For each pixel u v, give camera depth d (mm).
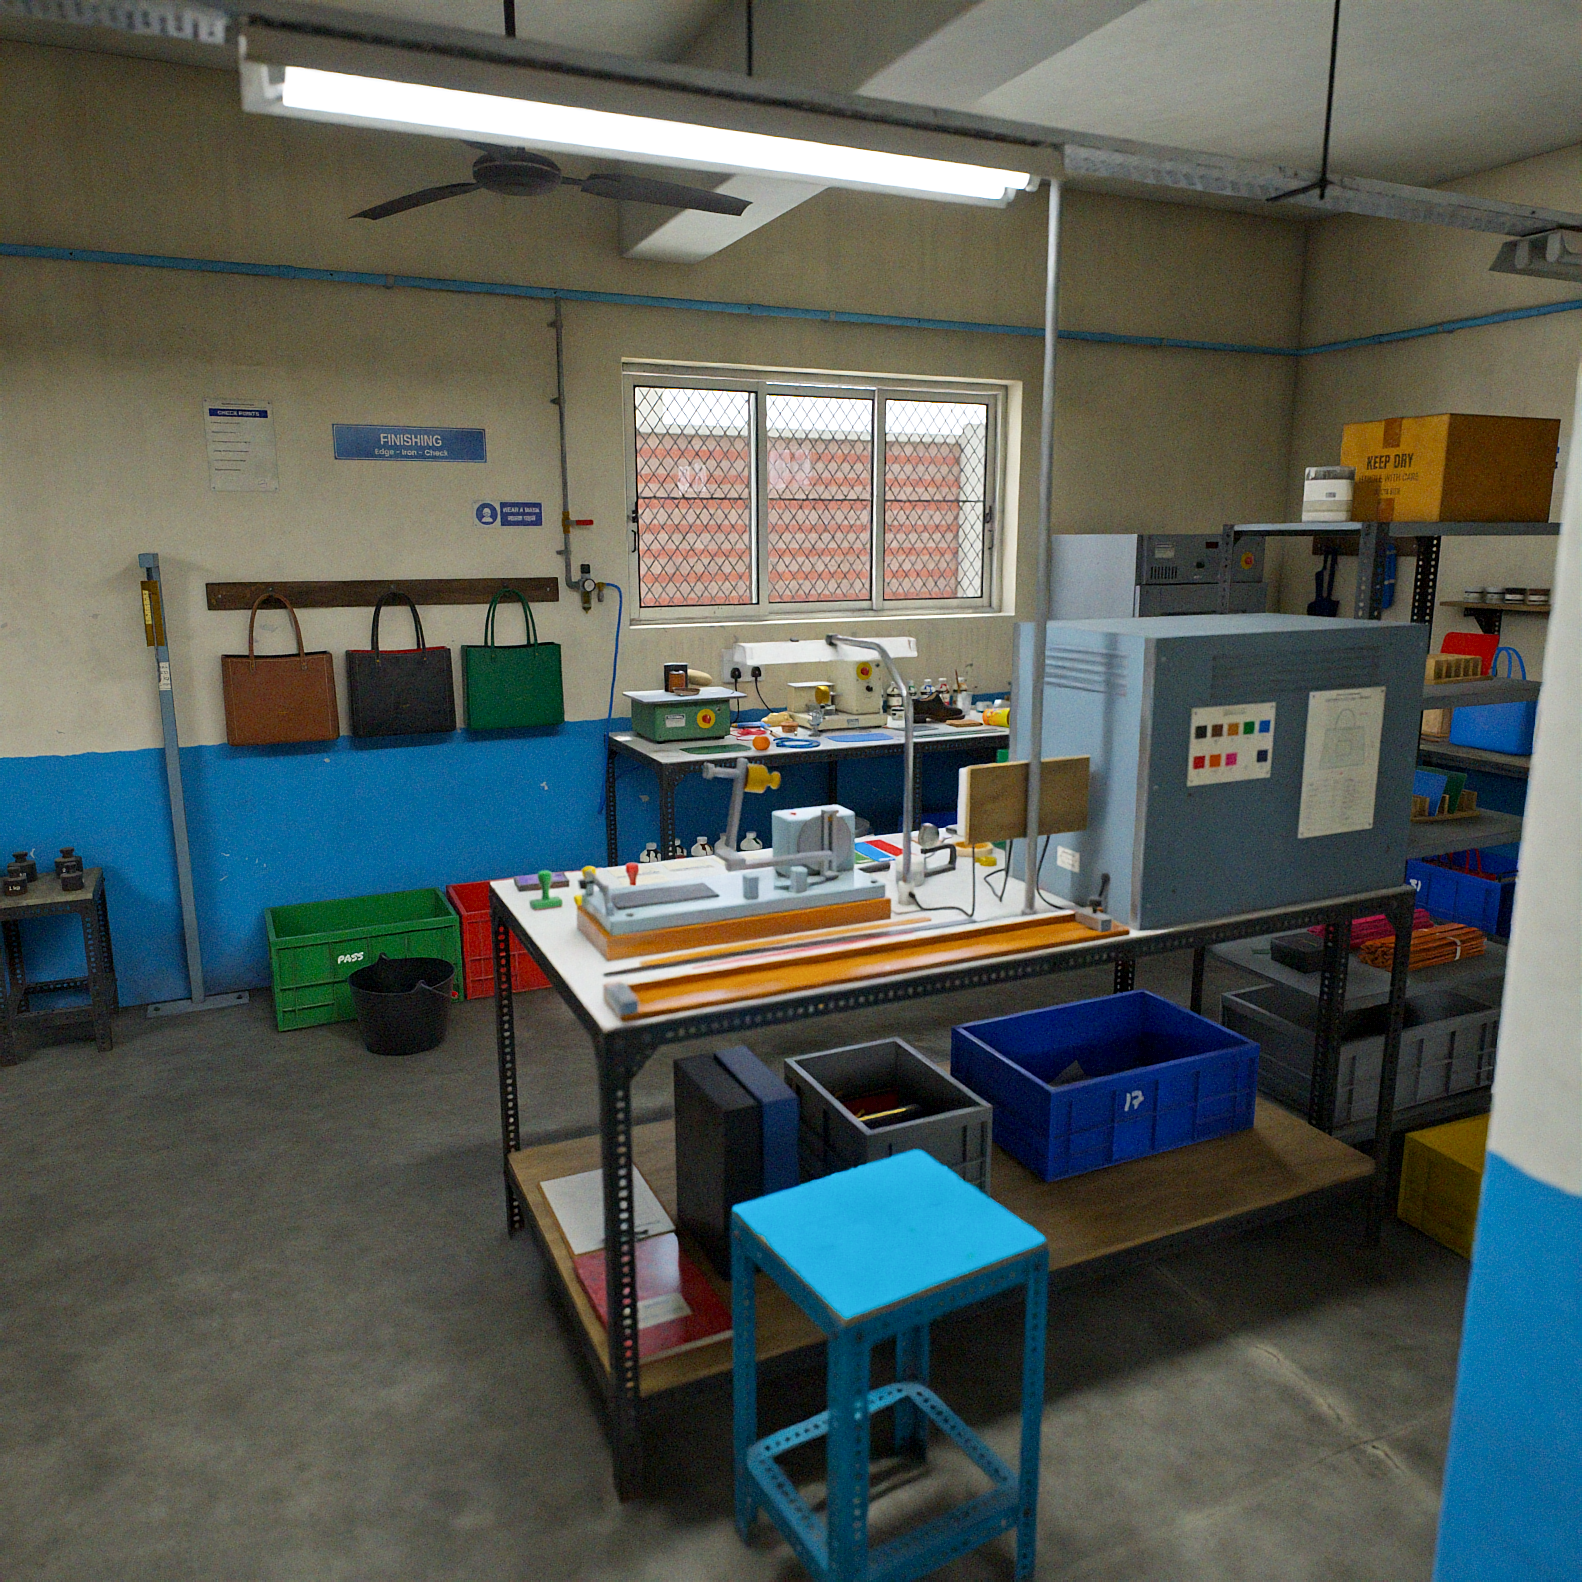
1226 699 2294
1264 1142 2827
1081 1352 2403
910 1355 2112
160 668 3983
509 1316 2521
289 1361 2386
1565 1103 1334
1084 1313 2524
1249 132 4457
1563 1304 1356
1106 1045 3153
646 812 4874
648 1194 2604
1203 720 2276
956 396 5273
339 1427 2208
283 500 4118
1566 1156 1338
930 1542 1766
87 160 3720
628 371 4629
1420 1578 1880
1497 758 4275
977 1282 1710
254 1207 2937
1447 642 3245
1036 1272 1770
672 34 3572
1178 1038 3069
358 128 4009
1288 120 4330
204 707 4132
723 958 2164
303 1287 2622
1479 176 4950
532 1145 3232
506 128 1782
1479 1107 3427
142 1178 3072
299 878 4362
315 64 1569
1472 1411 1473
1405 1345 2421
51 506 3843
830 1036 3932
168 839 4160
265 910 4227
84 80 3681
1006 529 5436
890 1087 2802
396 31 1622
